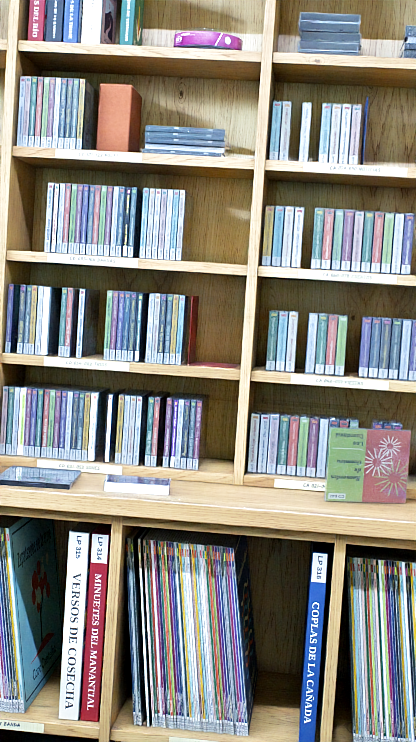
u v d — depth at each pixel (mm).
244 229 2155
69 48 1990
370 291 2139
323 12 2118
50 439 2043
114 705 1880
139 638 1895
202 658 1867
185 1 2141
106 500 1808
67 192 2013
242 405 1990
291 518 1782
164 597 1866
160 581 1866
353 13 2113
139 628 1898
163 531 1937
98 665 1880
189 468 2022
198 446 2016
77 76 2168
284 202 2145
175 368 2005
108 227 2010
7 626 1896
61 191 2016
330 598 1819
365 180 2032
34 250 2196
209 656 1867
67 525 2221
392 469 1909
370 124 2122
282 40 2128
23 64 2043
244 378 1987
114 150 2035
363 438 1895
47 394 2040
